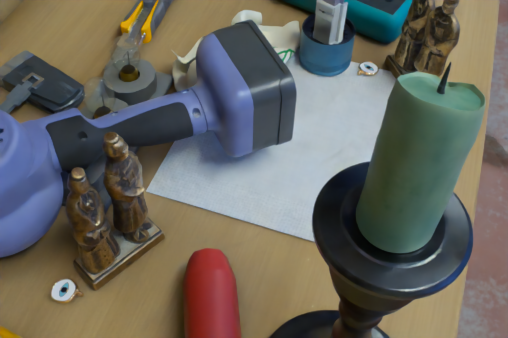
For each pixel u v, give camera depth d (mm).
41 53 531
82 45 538
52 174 376
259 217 424
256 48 407
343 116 488
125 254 392
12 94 477
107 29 553
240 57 400
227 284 361
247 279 395
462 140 159
